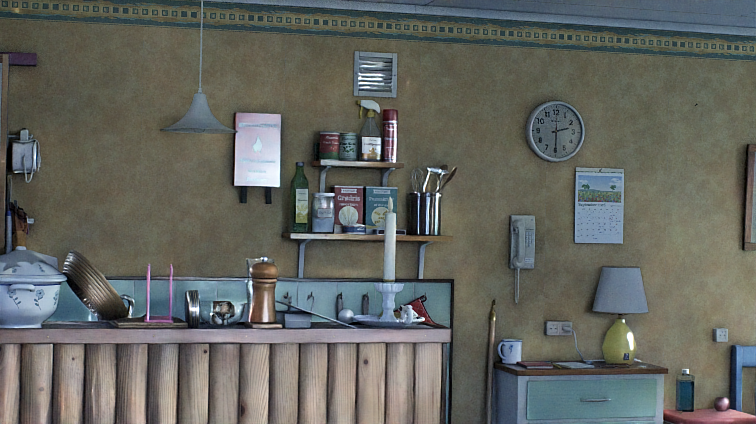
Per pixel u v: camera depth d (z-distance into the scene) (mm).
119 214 4846
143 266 4868
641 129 5390
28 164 4573
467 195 5195
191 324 2977
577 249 5315
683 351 5437
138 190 4864
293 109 5015
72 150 4803
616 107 5361
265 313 3021
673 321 5425
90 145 4819
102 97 4831
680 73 5436
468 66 5197
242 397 2980
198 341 2940
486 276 5214
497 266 5226
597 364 5176
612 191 5344
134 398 2917
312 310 5025
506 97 5238
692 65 5451
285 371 3005
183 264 4906
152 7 4878
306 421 3017
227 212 4949
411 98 5136
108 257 4835
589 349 5328
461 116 5189
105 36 4834
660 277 5410
